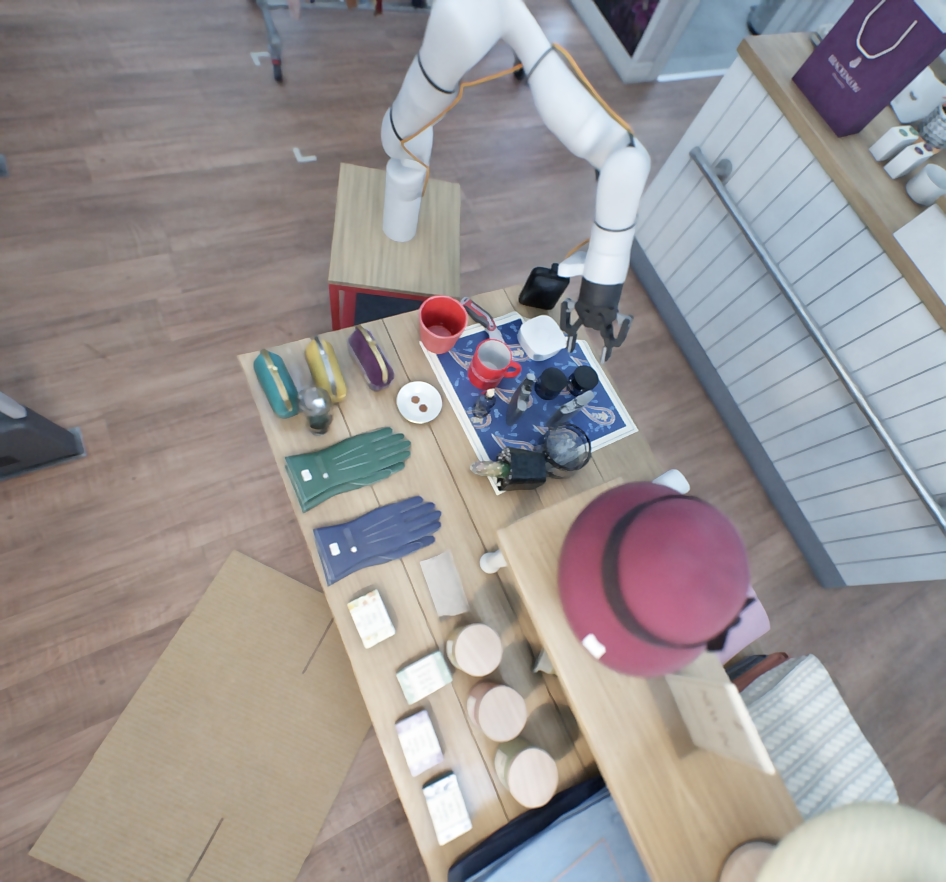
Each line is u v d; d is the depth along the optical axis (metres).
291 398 0.945
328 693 1.533
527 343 1.156
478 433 1.088
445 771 0.861
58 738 1.357
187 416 1.717
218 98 2.197
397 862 1.437
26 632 1.418
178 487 1.636
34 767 1.326
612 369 2.198
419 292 1.310
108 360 1.719
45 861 1.264
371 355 0.999
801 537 2.079
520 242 2.319
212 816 1.372
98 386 1.683
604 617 0.587
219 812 1.378
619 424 1.179
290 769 1.447
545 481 1.019
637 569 0.542
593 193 2.538
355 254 1.302
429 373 1.110
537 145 2.561
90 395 1.668
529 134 2.574
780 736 0.837
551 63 0.707
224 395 1.770
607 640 0.589
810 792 0.814
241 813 1.388
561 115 0.725
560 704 0.940
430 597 0.951
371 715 0.863
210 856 1.342
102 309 1.773
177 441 1.683
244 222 2.021
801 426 1.913
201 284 1.890
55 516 1.529
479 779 0.869
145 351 1.758
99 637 1.453
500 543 0.765
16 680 1.377
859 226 1.522
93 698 1.403
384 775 1.500
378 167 2.274
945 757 1.942
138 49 2.186
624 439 1.169
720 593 0.530
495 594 0.981
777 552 2.078
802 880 0.508
